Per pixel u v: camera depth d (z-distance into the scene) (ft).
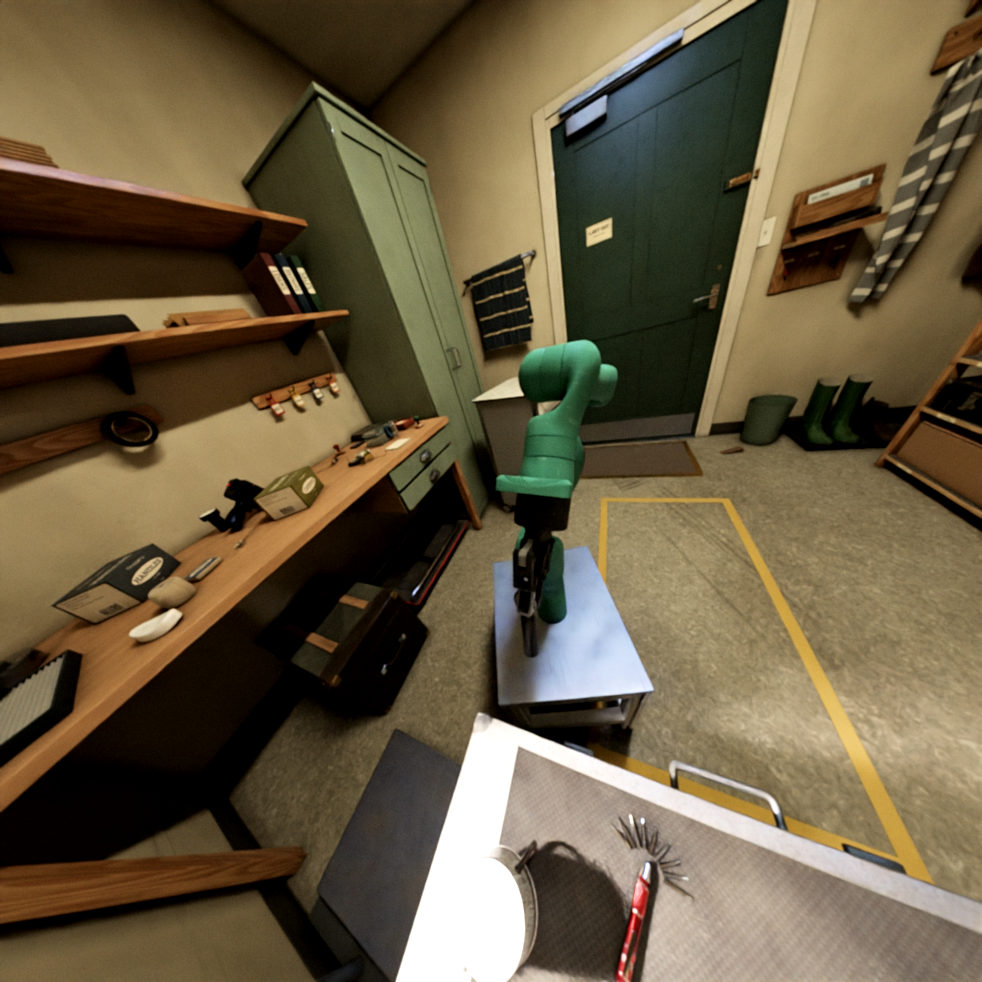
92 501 2.353
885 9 2.733
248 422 3.489
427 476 4.095
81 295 2.241
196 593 2.007
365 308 3.851
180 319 2.424
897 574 2.948
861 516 3.657
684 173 4.105
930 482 3.473
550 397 1.069
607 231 4.891
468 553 5.517
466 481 5.701
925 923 0.683
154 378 2.687
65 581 2.223
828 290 4.312
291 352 3.949
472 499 5.980
